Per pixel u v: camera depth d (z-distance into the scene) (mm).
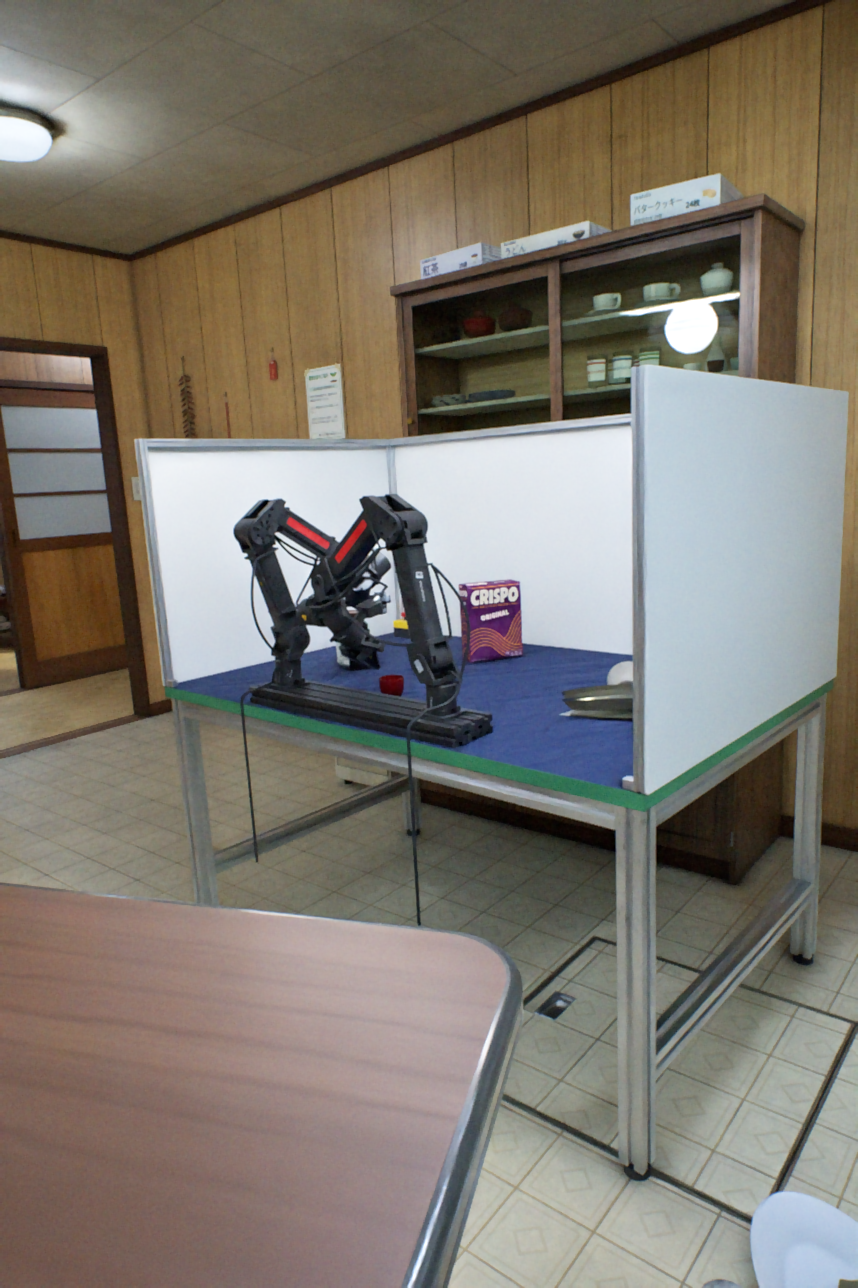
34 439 5525
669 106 2606
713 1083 1691
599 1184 1466
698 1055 1774
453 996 410
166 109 2783
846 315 2408
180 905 516
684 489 1294
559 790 1413
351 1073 360
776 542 1597
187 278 4184
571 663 2236
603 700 1723
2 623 7344
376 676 2208
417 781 2933
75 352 4244
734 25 2441
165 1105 347
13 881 2770
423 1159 312
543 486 2395
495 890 2533
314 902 2520
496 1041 377
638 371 1191
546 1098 1675
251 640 2426
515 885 2558
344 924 483
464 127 3050
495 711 1814
